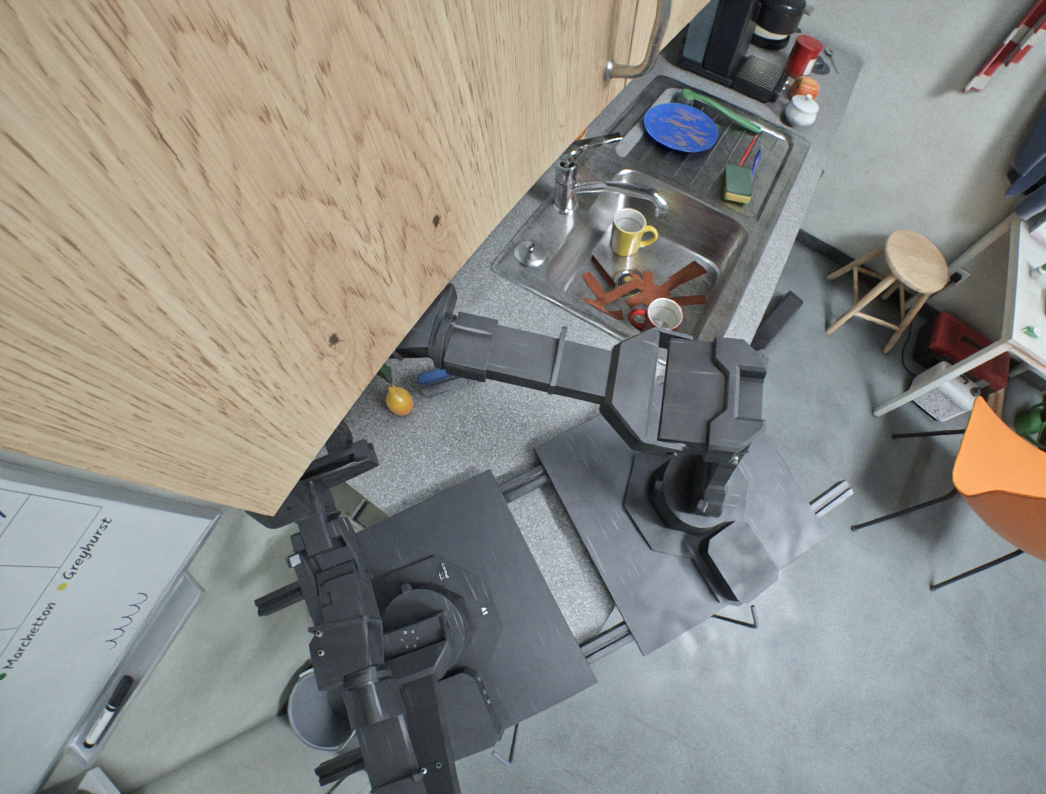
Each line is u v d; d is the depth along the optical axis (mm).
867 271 1861
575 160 891
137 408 156
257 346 203
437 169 256
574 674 656
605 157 1074
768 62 1191
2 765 430
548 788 1323
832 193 1799
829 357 1886
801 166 1084
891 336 1927
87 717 544
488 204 332
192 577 646
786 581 1562
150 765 771
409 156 229
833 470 1708
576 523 740
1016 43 981
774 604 1534
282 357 223
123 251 124
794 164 1083
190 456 193
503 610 691
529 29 250
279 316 207
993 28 1009
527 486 768
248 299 184
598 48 337
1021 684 1376
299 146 166
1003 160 1261
